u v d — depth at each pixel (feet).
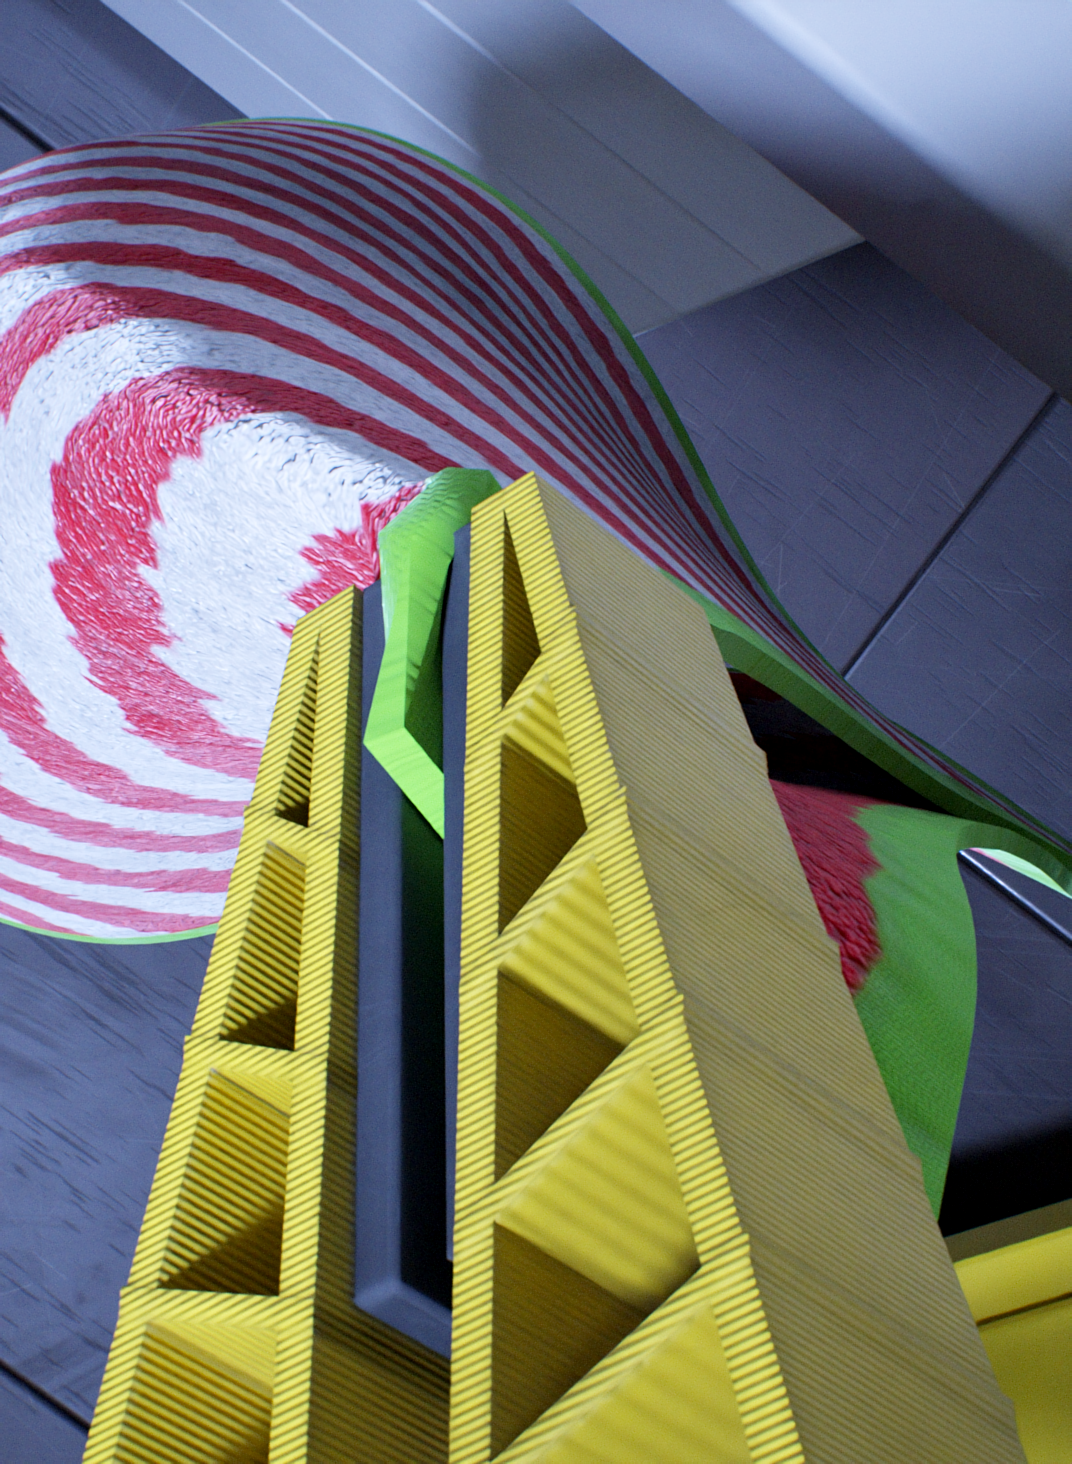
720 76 0.858
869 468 3.387
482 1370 0.351
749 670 0.710
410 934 0.409
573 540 0.428
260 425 0.532
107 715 0.791
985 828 0.816
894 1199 0.373
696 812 0.401
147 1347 0.393
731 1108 0.354
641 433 1.339
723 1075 0.358
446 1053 0.389
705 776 0.411
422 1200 0.387
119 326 0.653
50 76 3.282
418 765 0.418
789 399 3.375
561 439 0.823
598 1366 0.340
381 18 2.222
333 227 0.984
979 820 1.005
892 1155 0.380
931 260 0.880
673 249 2.247
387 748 0.418
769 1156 0.354
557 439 0.810
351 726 0.432
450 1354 0.387
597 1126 0.361
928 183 0.811
